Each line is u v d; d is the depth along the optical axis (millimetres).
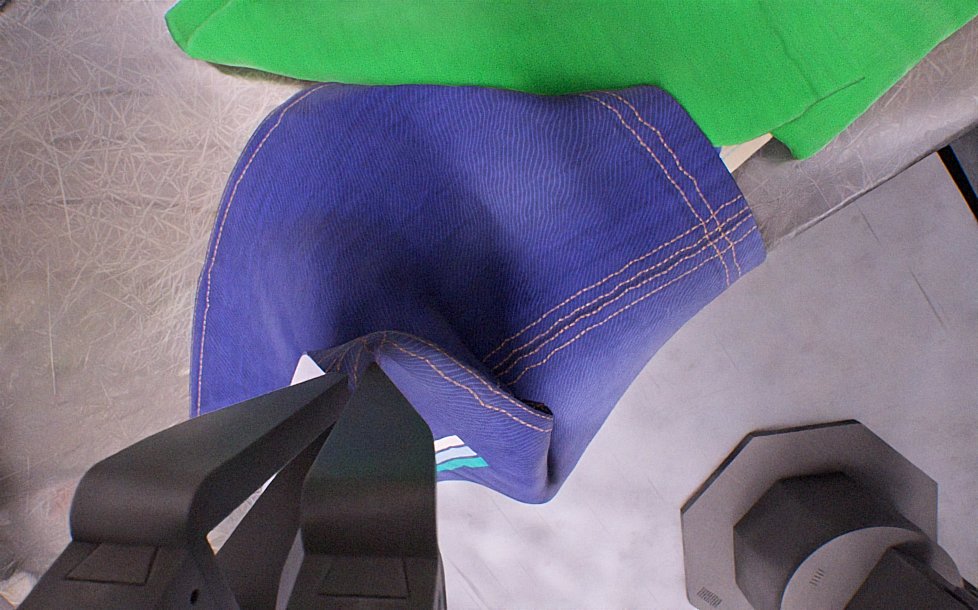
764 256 209
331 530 67
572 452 243
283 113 210
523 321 219
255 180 220
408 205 216
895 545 305
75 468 259
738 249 202
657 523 403
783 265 365
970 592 260
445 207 212
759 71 186
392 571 65
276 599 95
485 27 189
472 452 182
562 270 209
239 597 96
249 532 103
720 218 196
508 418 157
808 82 184
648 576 411
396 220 217
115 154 231
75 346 248
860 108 186
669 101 177
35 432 258
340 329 194
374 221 216
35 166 236
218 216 228
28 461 261
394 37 193
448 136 191
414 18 194
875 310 363
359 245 208
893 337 364
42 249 242
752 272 368
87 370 249
